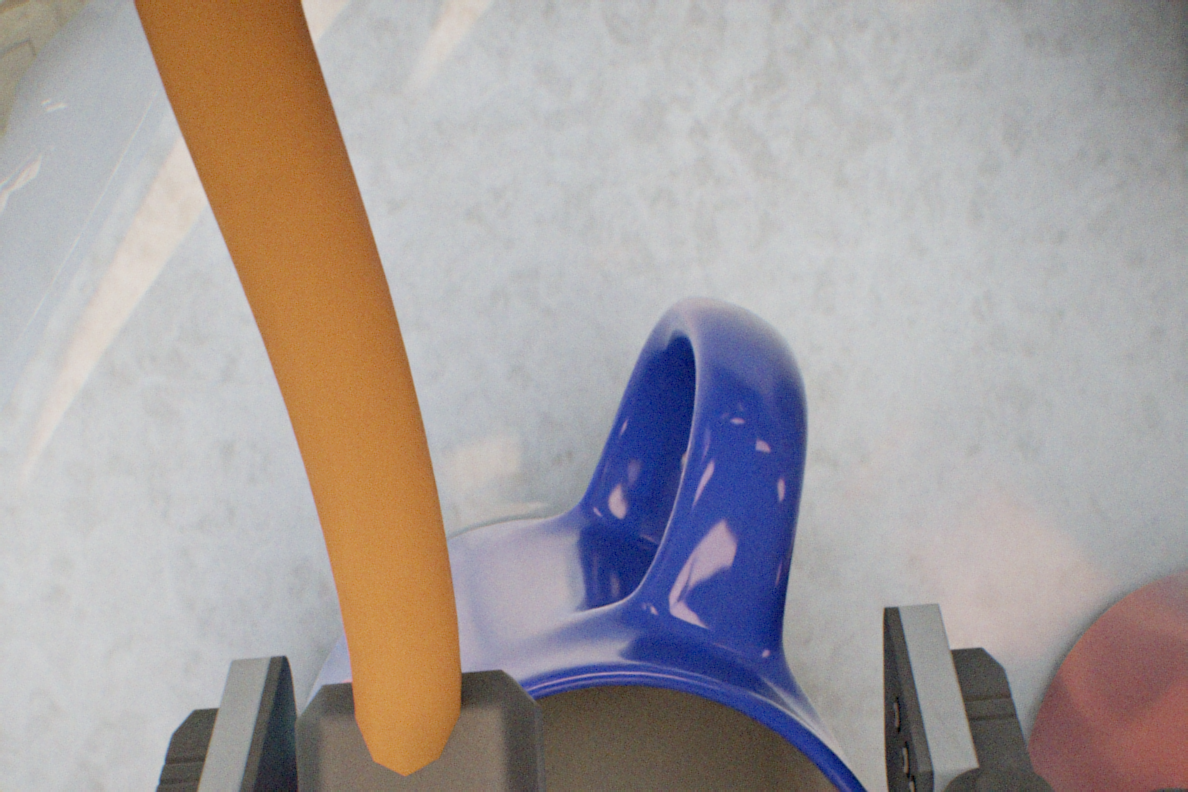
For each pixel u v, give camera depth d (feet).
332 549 0.329
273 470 1.153
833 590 1.200
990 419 1.196
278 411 1.148
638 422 1.096
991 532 1.207
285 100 0.251
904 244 1.172
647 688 1.168
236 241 0.269
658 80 1.141
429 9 1.121
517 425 1.164
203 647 1.164
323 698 0.363
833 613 1.203
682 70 1.142
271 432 1.149
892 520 1.198
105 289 1.126
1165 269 1.193
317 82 0.258
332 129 0.265
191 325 1.135
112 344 1.131
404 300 1.145
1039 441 1.202
